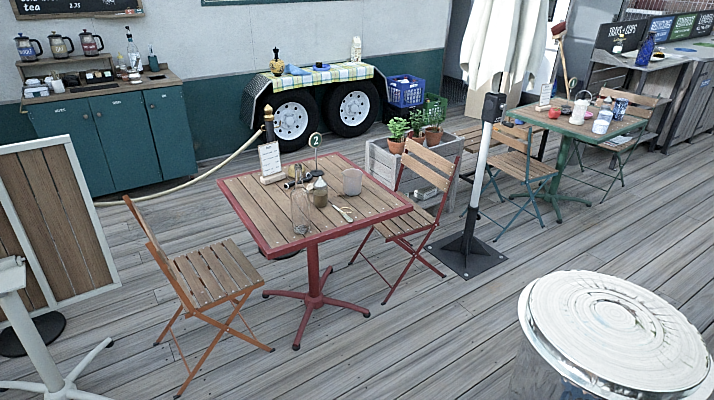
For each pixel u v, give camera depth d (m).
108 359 1.990
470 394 1.849
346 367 1.965
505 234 2.944
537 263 2.663
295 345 2.039
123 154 3.102
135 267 2.586
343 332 2.152
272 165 2.012
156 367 1.954
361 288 2.441
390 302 2.344
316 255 2.113
